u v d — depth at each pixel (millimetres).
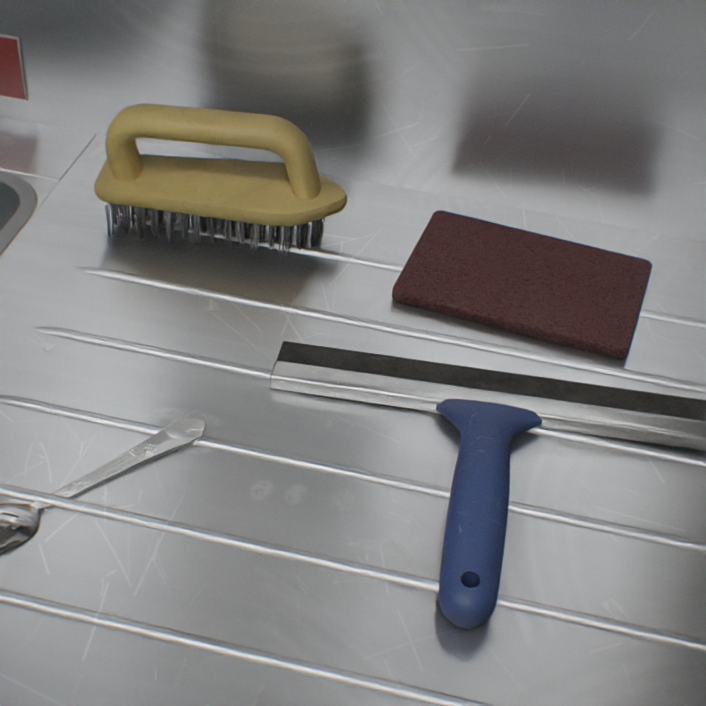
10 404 664
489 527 585
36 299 735
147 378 687
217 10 799
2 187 834
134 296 743
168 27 815
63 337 710
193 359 699
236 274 765
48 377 683
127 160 766
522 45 764
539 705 538
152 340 712
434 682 544
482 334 734
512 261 778
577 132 794
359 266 779
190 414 667
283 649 553
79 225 796
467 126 810
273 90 827
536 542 611
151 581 578
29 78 868
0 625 554
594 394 686
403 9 768
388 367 696
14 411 661
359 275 772
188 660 546
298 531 607
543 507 629
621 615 579
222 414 668
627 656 561
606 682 550
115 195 768
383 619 569
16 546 590
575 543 612
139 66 840
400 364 698
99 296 741
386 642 559
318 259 783
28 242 779
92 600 568
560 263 779
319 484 632
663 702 543
